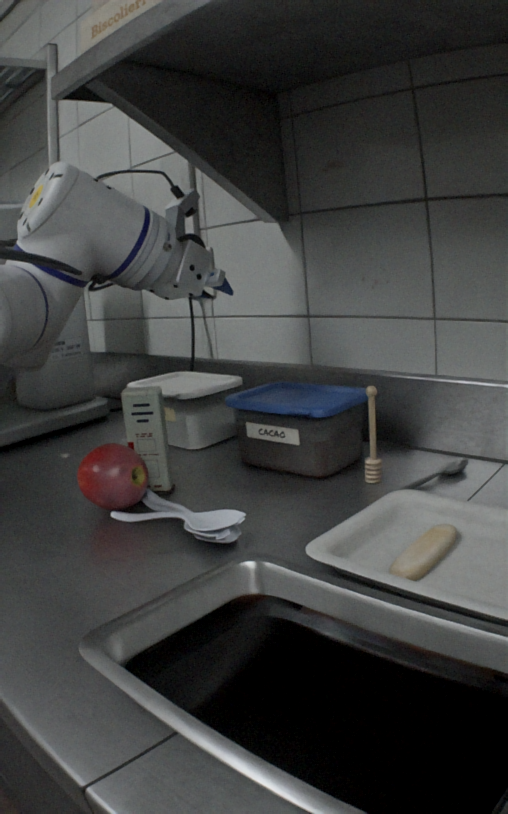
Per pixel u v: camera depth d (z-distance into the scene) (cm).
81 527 56.7
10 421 92.1
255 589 39.2
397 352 73.1
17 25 127.6
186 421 79.4
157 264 63.4
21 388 101.9
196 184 91.8
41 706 29.6
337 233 75.3
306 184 76.7
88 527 56.7
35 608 41.2
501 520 46.0
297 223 79.5
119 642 31.6
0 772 75.1
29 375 97.9
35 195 56.7
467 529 48.0
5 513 61.1
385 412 74.9
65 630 38.2
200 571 46.6
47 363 96.4
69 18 108.7
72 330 99.0
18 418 93.9
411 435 72.7
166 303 103.9
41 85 122.1
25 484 70.6
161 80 60.5
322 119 72.0
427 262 67.0
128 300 112.2
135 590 44.0
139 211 60.9
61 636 37.4
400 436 74.0
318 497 60.4
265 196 75.9
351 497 59.5
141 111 59.2
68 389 99.8
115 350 119.2
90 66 50.9
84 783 23.4
